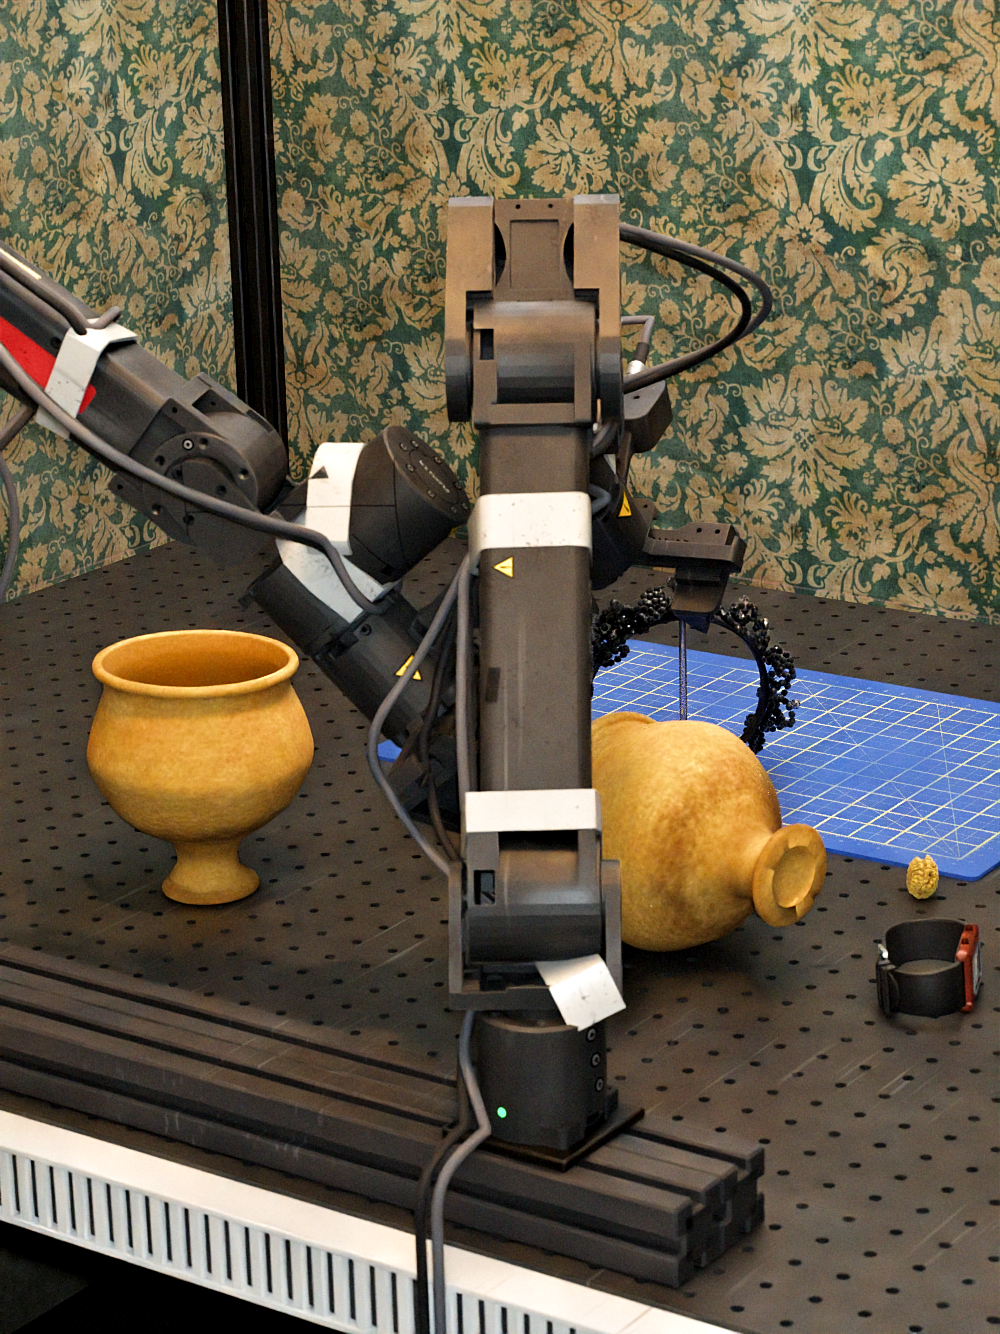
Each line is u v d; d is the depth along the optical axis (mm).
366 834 2112
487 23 2609
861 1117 1713
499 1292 1549
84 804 2178
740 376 2562
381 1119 1626
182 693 1932
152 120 2675
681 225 2557
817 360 2520
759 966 1895
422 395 2740
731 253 2538
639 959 1909
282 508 1707
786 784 2170
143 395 1701
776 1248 1576
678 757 1862
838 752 2226
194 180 2728
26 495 2620
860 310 2488
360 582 1705
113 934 1966
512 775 1588
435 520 1691
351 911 1990
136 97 2655
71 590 2645
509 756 1590
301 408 2816
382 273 2731
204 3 2705
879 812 2117
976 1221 1596
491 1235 1596
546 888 1569
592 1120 1595
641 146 2559
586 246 1662
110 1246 1689
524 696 1596
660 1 2516
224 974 1905
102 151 2632
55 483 2645
